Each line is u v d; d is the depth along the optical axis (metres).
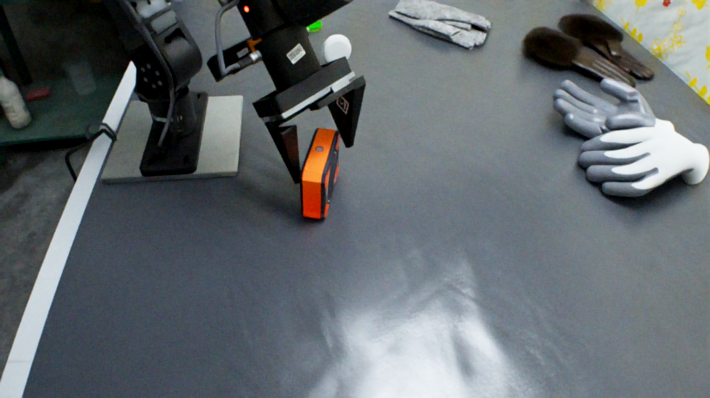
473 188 0.591
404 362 0.417
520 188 0.595
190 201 0.553
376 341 0.431
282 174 0.595
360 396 0.393
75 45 1.939
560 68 0.820
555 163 0.637
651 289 0.484
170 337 0.424
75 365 0.396
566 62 0.824
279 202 0.558
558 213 0.565
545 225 0.549
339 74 0.467
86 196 0.556
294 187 0.579
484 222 0.548
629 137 0.596
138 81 0.539
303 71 0.449
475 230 0.538
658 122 0.604
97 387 0.384
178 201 0.552
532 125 0.702
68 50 1.949
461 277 0.488
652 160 0.554
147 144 0.596
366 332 0.437
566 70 0.844
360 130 0.673
